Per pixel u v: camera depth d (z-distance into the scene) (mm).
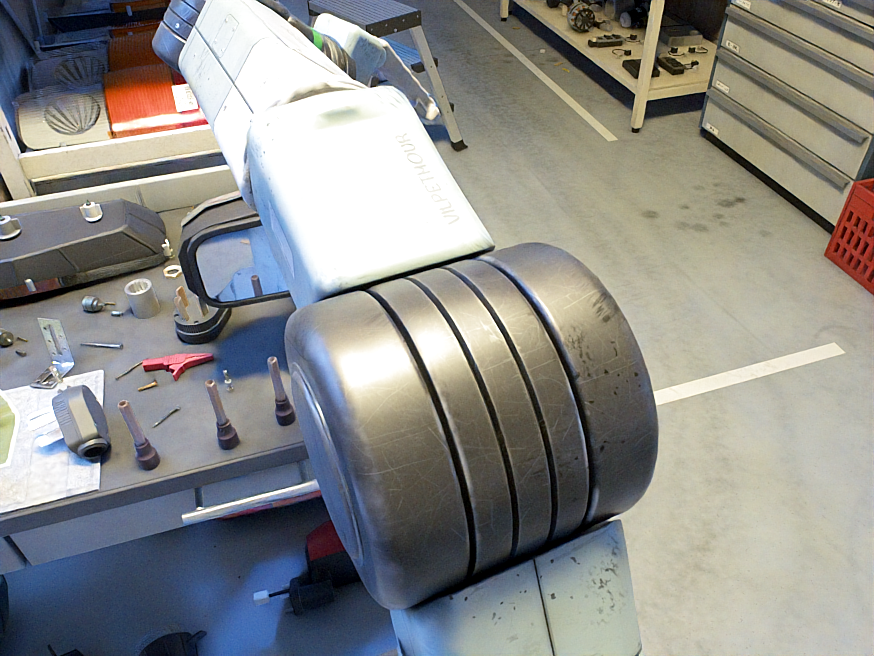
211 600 1389
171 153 1209
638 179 2949
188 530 1509
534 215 2749
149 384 895
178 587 1410
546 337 203
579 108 3468
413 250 239
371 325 201
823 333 2224
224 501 895
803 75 2526
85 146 1160
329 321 204
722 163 3047
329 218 244
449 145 3190
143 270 1085
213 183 1207
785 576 1607
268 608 1376
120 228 1038
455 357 196
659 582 1601
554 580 220
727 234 2641
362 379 188
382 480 182
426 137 278
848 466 1836
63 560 1456
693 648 1487
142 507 855
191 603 1385
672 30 3576
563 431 199
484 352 198
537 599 219
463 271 224
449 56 3998
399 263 235
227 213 772
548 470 200
